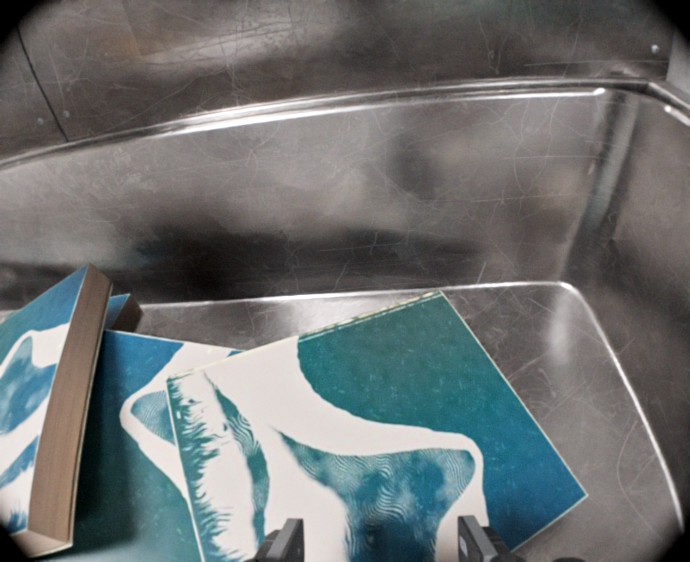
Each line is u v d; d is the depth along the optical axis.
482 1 0.246
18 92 0.296
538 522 0.209
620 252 0.310
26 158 0.337
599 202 0.320
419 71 0.285
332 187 0.335
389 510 0.209
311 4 0.255
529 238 0.364
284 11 0.258
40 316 0.288
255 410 0.240
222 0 0.253
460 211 0.347
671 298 0.246
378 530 0.202
